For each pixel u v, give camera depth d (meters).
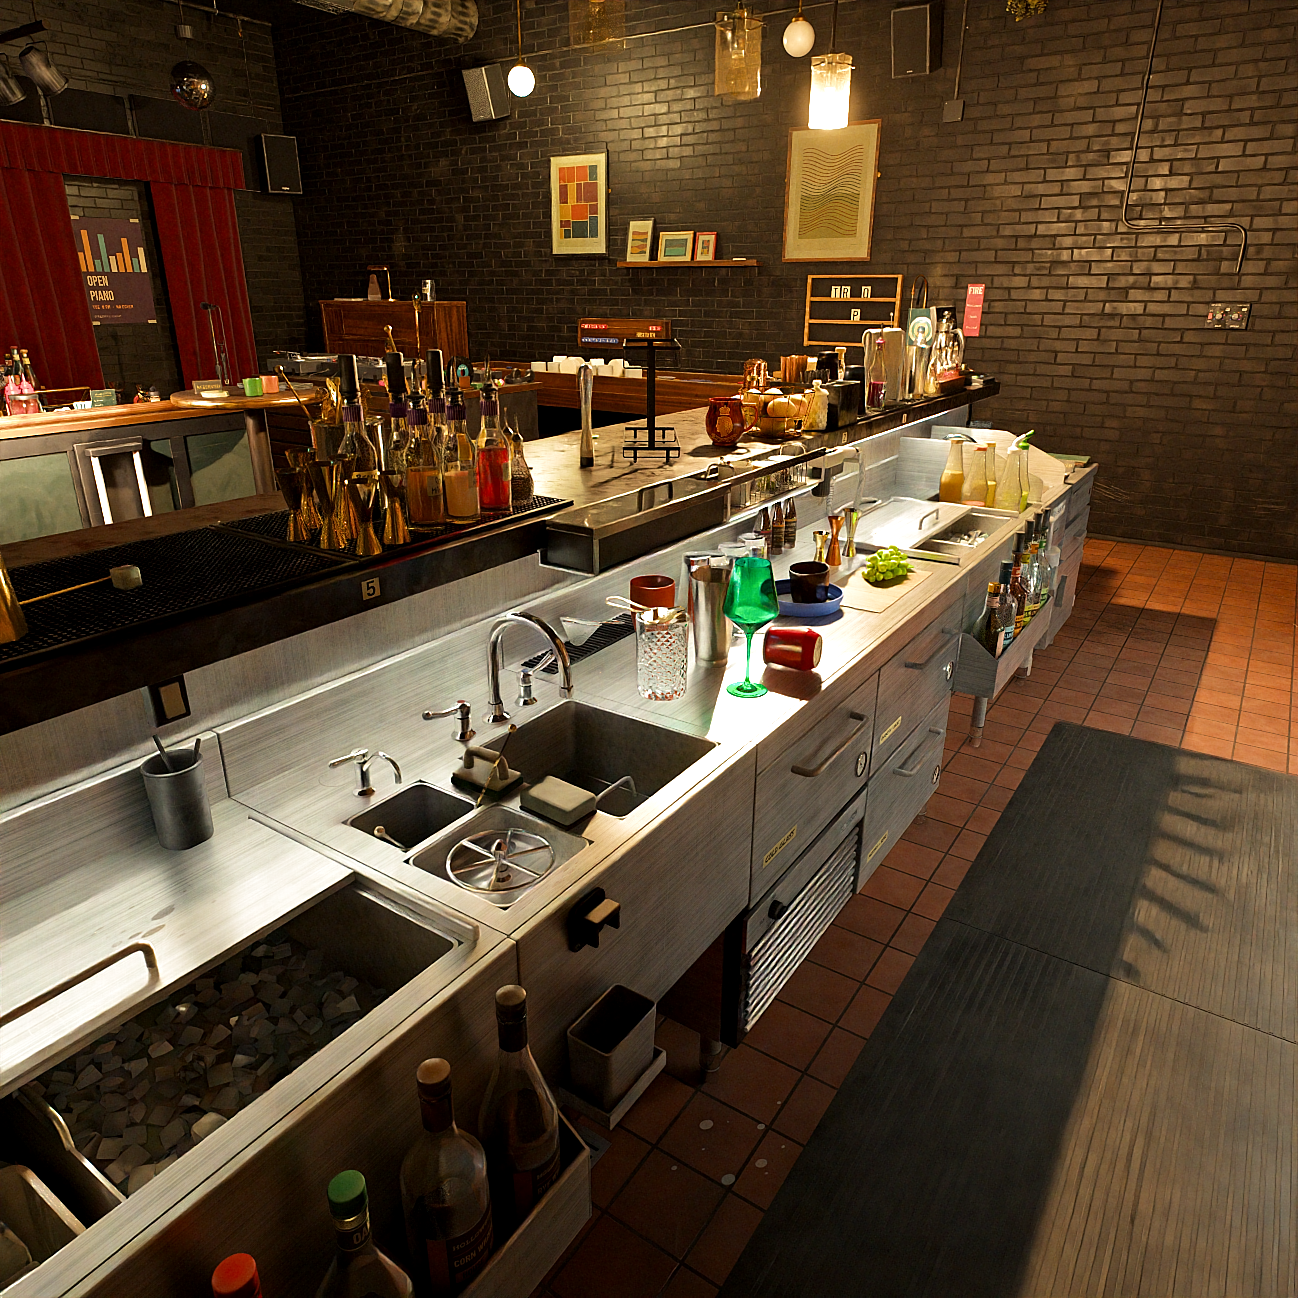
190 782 1.130
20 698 0.931
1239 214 4.796
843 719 1.750
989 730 3.206
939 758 2.473
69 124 7.051
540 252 7.325
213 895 1.039
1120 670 3.710
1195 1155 1.633
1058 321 5.414
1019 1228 1.505
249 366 8.520
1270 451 5.025
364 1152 0.860
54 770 1.091
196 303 8.028
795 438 2.383
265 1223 0.774
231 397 3.458
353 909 1.096
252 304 8.625
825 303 6.136
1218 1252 1.469
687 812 1.275
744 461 2.111
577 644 1.800
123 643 1.010
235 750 1.265
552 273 7.321
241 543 1.371
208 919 1.000
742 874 1.487
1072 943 2.158
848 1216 1.525
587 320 7.247
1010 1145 1.650
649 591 1.771
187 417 3.816
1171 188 4.925
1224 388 5.056
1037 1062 1.828
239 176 8.014
